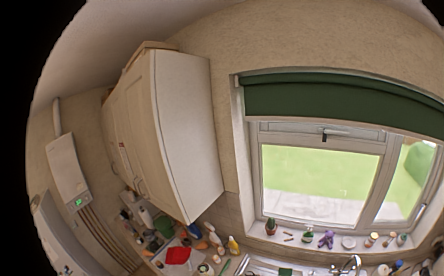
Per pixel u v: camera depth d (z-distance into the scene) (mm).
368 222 708
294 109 581
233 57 516
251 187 934
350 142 608
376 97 409
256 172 895
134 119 445
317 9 300
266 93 600
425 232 358
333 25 313
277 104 601
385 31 215
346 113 495
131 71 360
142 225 1096
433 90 187
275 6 351
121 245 1058
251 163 880
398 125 396
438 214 278
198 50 556
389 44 237
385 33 220
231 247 862
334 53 367
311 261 789
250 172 894
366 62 327
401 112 369
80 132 665
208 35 505
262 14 387
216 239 919
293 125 710
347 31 302
